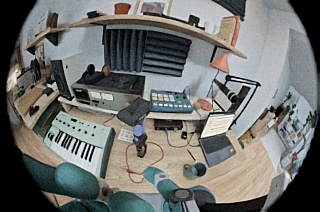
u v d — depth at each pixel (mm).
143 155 375
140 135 269
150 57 562
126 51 520
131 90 403
